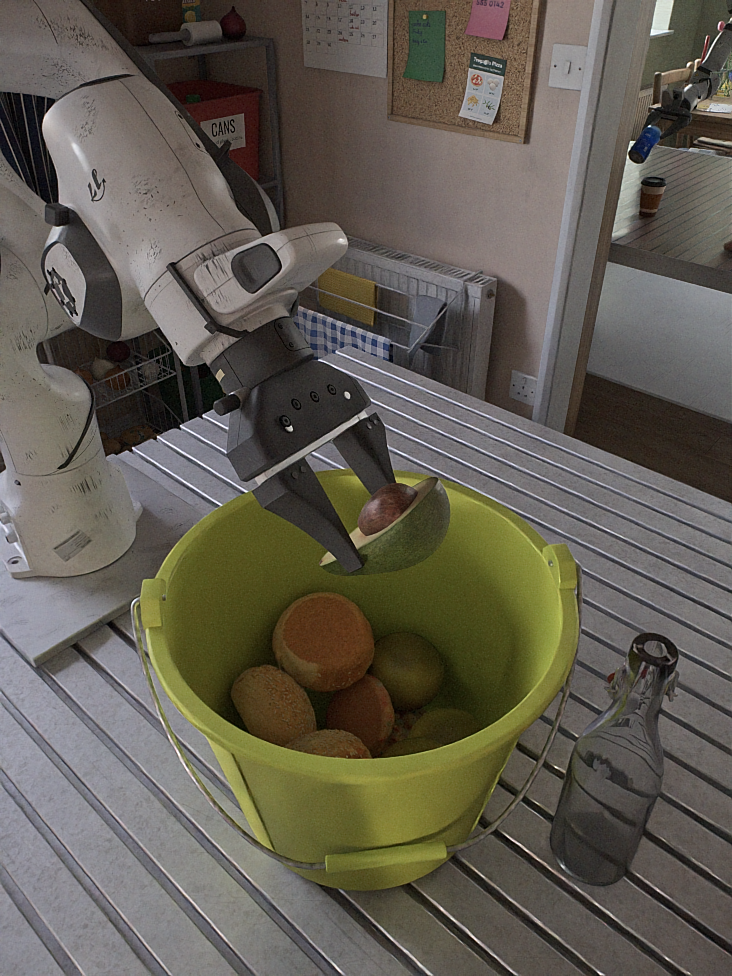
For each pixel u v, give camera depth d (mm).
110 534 956
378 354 2011
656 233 2470
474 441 1219
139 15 1982
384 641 750
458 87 1880
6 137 1967
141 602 562
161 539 1001
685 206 2706
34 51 558
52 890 653
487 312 2057
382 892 653
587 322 2371
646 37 1947
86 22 568
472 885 658
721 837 706
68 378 863
